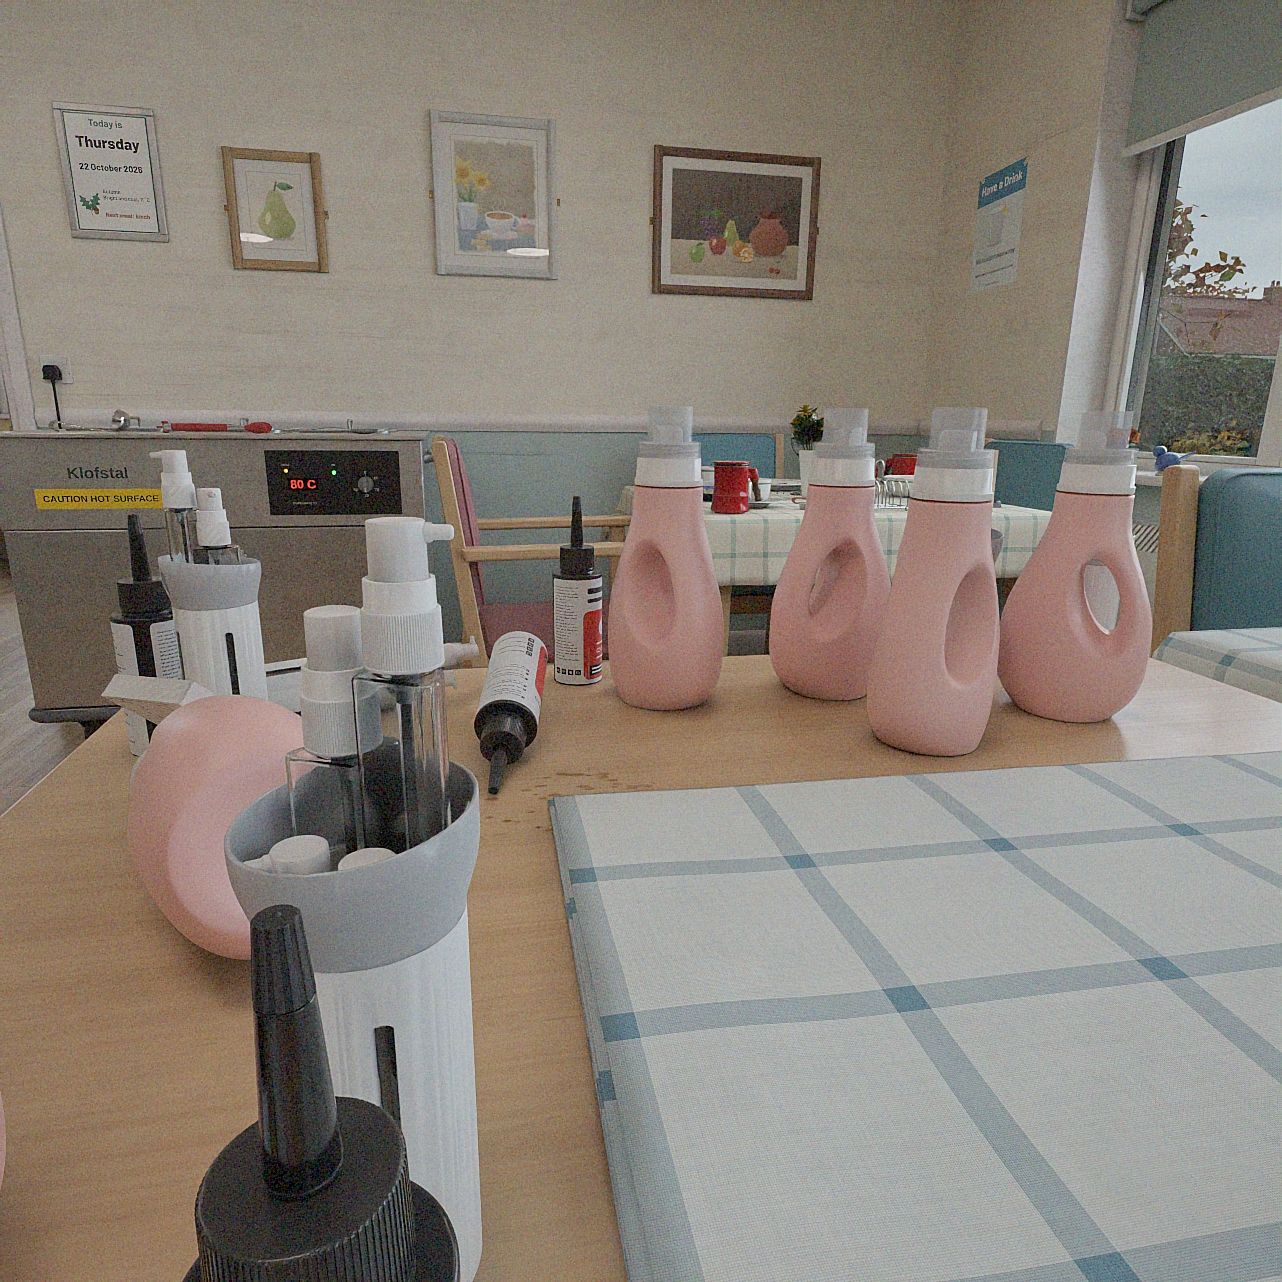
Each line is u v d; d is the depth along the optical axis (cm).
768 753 56.4
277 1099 11.0
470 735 59.0
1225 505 108.5
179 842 28.7
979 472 52.4
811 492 65.4
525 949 35.4
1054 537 61.9
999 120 281.9
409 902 17.3
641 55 283.5
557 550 181.7
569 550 67.9
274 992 10.7
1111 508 59.5
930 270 322.5
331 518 229.2
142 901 38.5
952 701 54.0
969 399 304.8
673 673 62.2
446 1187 20.1
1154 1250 21.9
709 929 35.3
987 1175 24.1
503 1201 24.1
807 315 317.3
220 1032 30.5
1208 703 67.6
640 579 63.9
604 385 308.6
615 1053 28.2
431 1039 18.8
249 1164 12.0
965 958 33.6
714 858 41.6
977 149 294.1
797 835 44.1
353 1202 11.4
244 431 238.1
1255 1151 25.0
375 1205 11.4
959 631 56.1
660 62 285.2
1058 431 261.6
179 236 269.7
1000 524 199.0
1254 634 88.3
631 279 301.1
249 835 19.4
